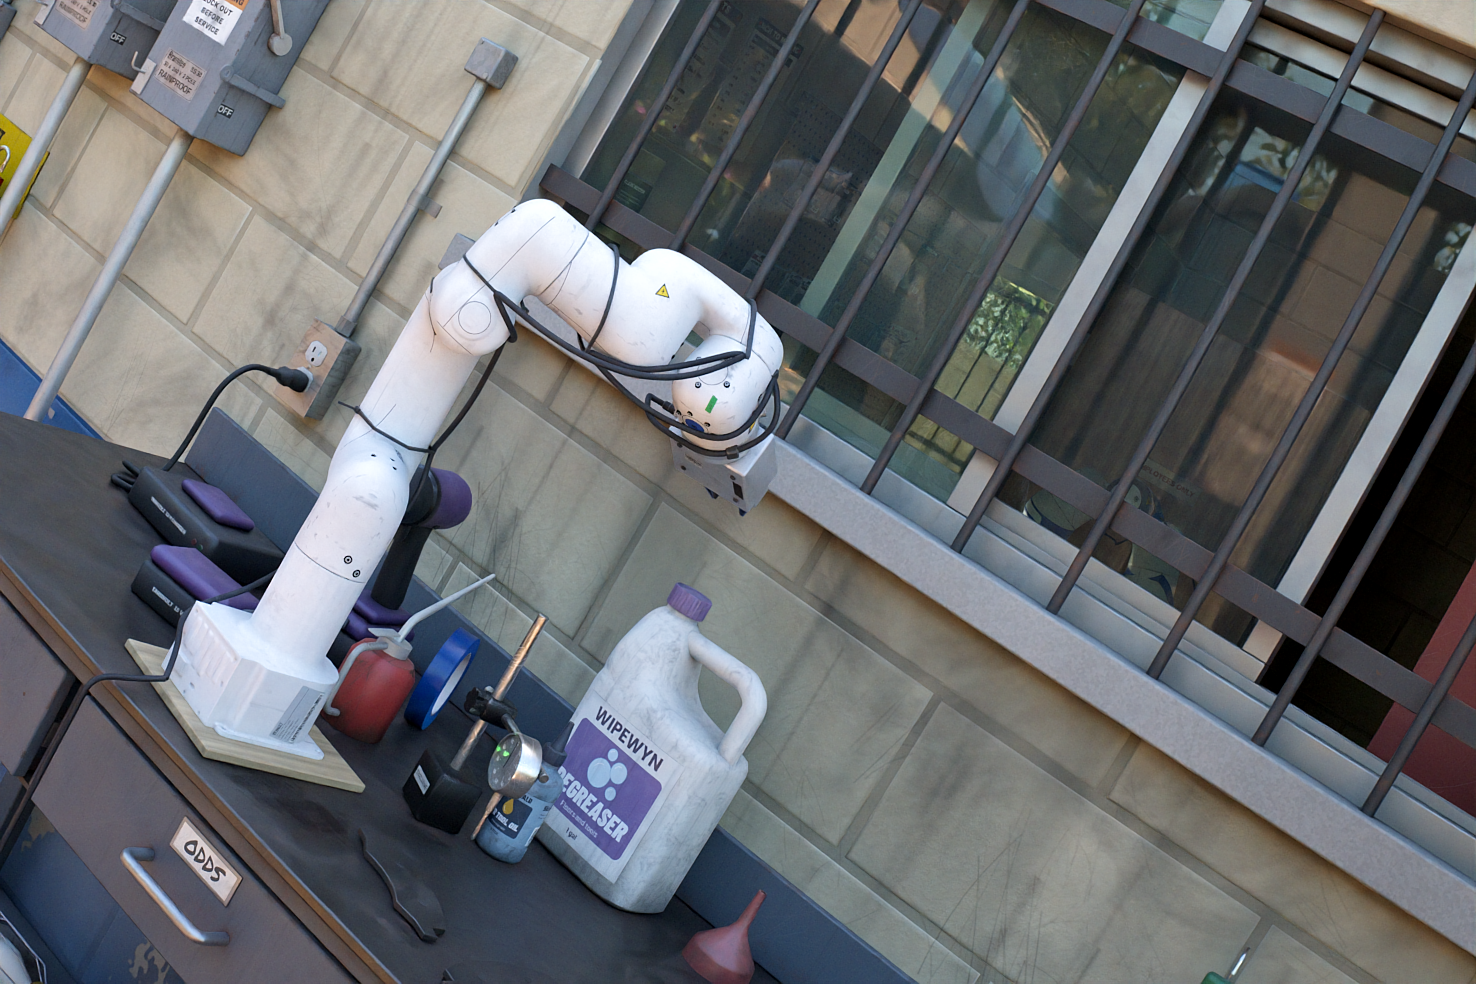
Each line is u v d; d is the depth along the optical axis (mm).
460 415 1799
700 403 1696
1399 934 1515
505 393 2249
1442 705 1570
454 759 1758
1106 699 1706
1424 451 1634
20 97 2971
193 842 1574
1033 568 1857
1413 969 1498
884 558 1878
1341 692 5343
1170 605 1802
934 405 1949
